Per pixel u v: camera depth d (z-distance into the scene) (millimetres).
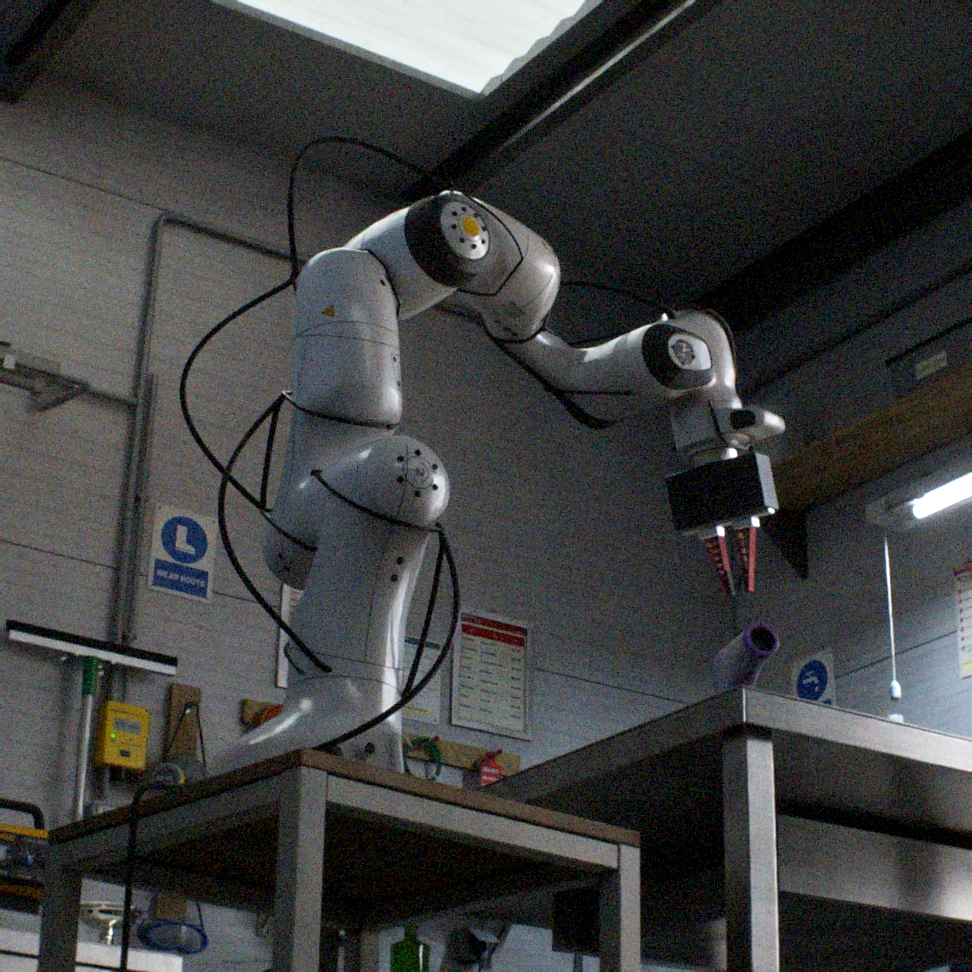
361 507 1944
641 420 5761
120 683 4565
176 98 5118
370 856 1934
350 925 2112
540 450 5510
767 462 2485
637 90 5066
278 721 1883
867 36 4829
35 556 4554
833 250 5537
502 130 5238
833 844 2285
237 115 5189
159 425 4860
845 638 5295
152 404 4836
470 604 5198
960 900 2370
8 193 4839
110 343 4860
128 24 4829
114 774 4442
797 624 5471
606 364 2461
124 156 5071
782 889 2220
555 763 2192
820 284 5754
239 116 5193
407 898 2077
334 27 4903
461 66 5063
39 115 4967
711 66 4964
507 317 2334
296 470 2064
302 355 2079
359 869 1984
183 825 1761
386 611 1963
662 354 2420
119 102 5120
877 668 5164
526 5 4829
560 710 5243
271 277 5202
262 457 4996
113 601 4627
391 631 1963
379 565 1959
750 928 1889
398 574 1971
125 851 1836
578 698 5289
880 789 2207
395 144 5308
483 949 4777
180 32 4860
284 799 1657
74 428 4725
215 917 4493
